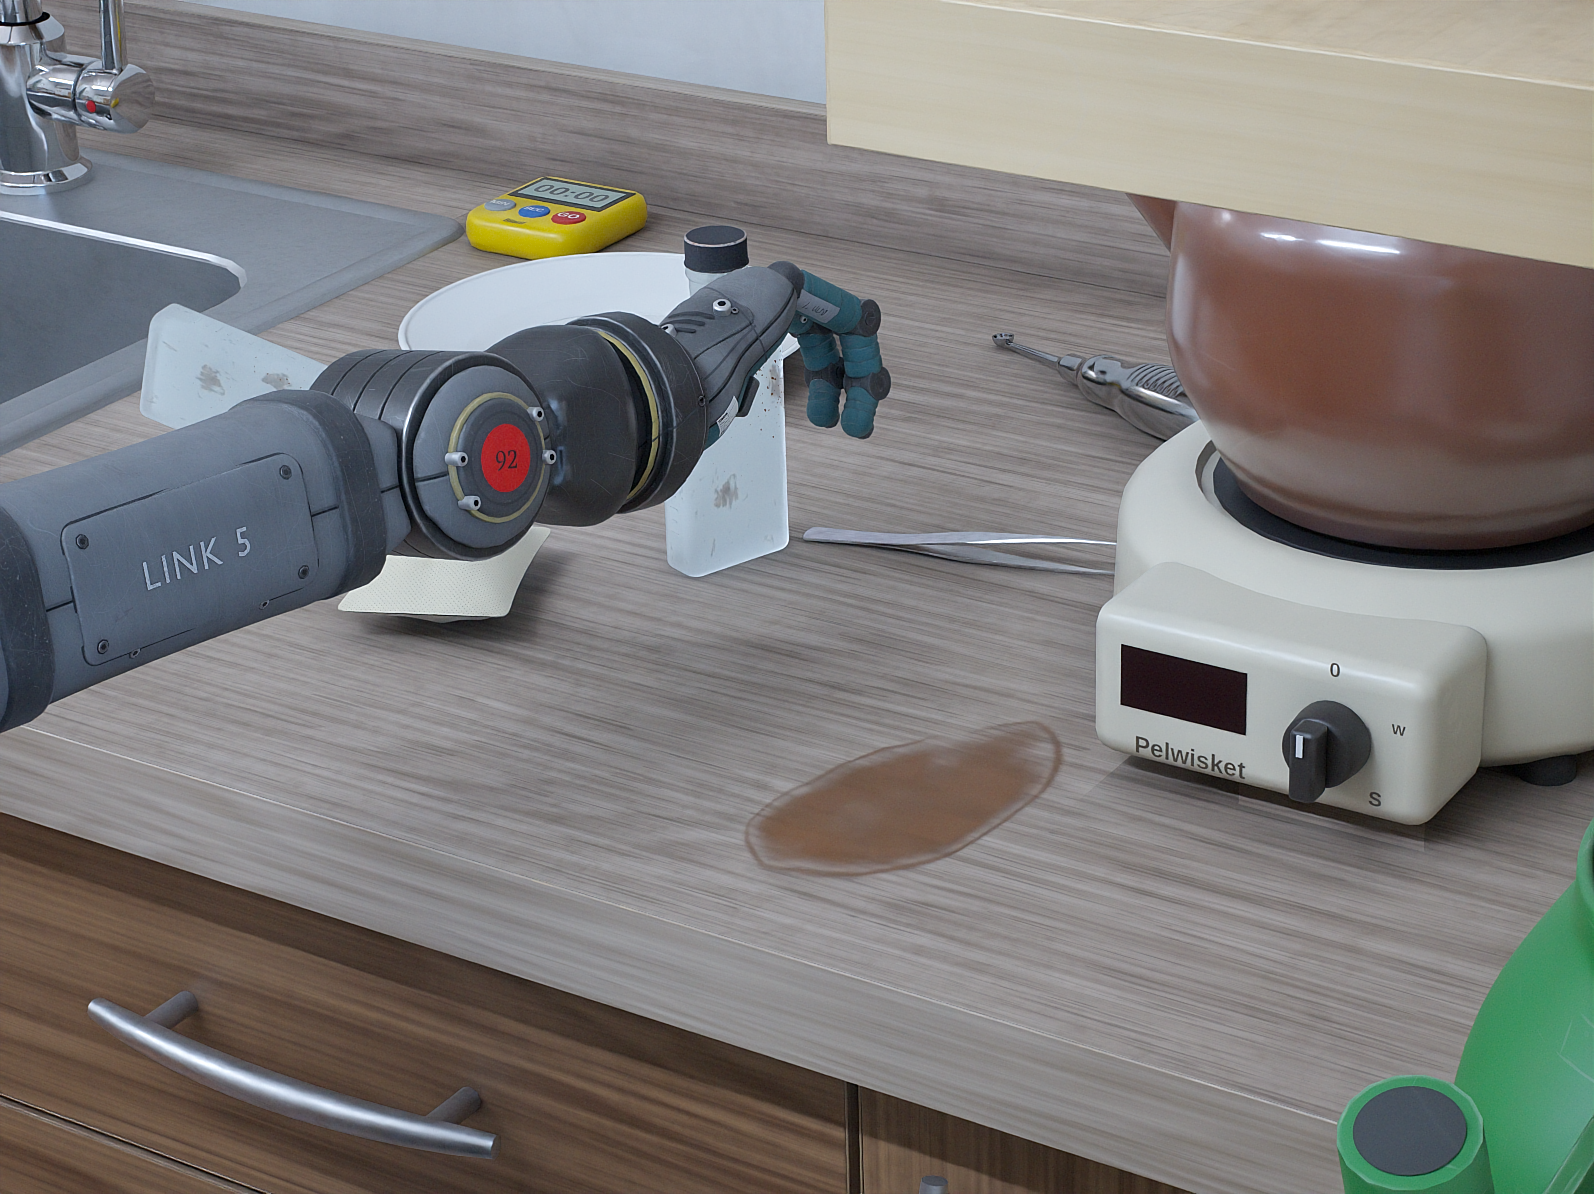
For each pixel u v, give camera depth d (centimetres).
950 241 164.1
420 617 128.3
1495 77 37.5
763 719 122.1
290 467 103.2
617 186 173.6
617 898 111.1
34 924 132.1
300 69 182.1
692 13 171.2
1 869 131.9
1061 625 128.3
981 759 118.8
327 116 182.3
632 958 111.2
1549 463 112.9
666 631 128.8
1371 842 113.0
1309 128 38.9
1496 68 37.7
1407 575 114.6
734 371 118.3
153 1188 134.1
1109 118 40.3
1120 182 40.5
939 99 41.4
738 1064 114.8
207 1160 131.7
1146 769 117.9
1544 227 37.9
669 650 127.3
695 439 115.2
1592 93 37.0
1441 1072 100.7
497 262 166.0
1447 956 106.5
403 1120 120.4
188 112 187.5
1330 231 111.4
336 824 116.4
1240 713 113.4
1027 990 105.4
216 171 179.8
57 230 172.2
